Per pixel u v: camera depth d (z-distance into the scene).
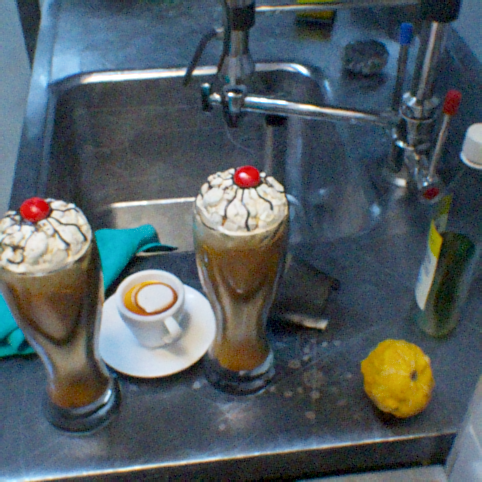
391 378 0.582
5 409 0.634
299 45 1.142
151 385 0.653
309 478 1.495
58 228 0.487
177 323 0.663
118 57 1.112
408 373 0.583
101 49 1.131
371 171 0.894
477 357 0.678
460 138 0.915
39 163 0.911
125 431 0.618
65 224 0.490
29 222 0.491
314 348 0.685
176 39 1.157
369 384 0.600
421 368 0.590
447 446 0.631
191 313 0.708
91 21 1.205
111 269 0.732
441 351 0.683
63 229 0.488
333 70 1.083
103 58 1.110
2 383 0.654
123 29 1.183
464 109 0.897
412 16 1.050
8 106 2.571
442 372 0.665
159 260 0.775
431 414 0.630
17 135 2.434
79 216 0.507
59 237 0.482
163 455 0.600
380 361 0.595
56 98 1.041
